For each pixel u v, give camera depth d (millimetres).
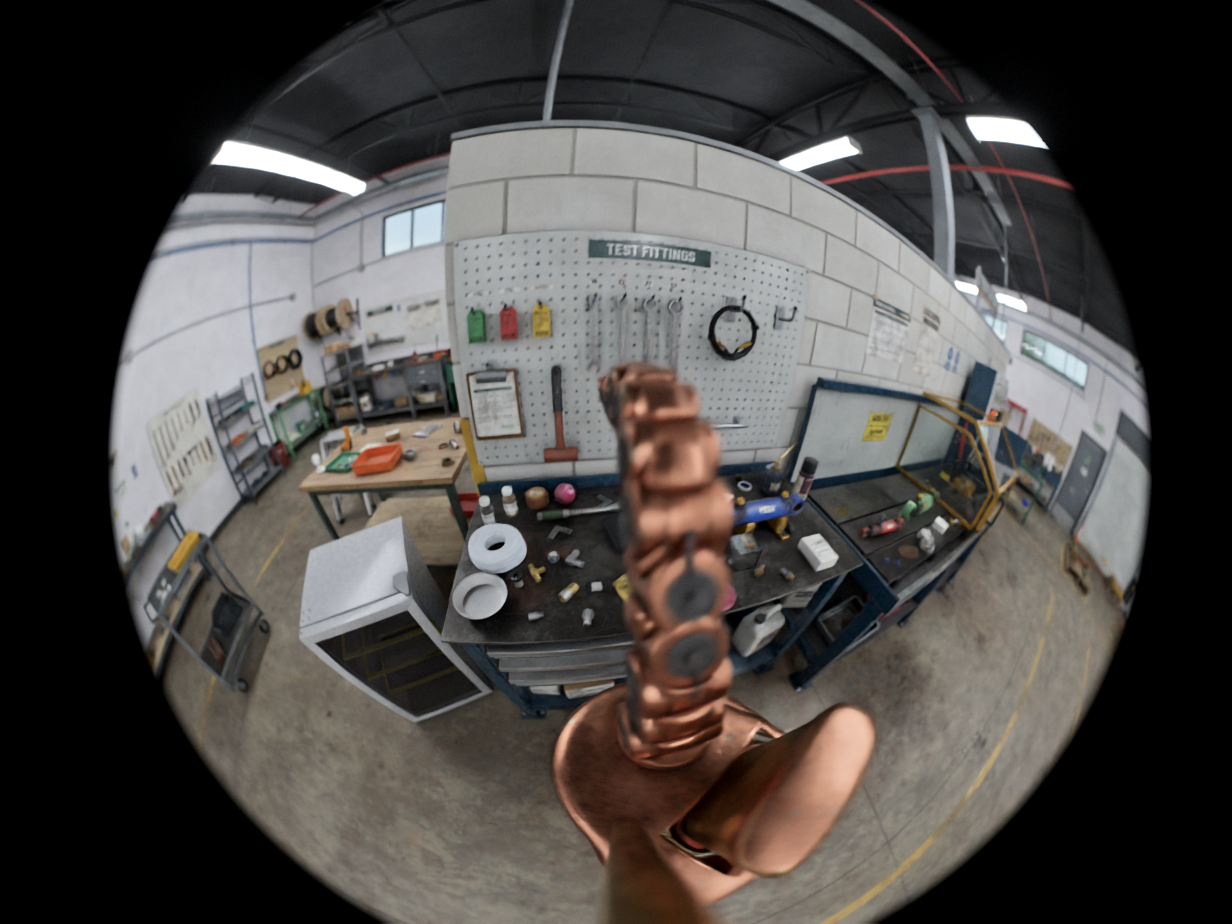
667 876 51
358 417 3720
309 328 2803
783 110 1523
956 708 629
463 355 838
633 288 847
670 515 274
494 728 952
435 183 2712
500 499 1066
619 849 107
